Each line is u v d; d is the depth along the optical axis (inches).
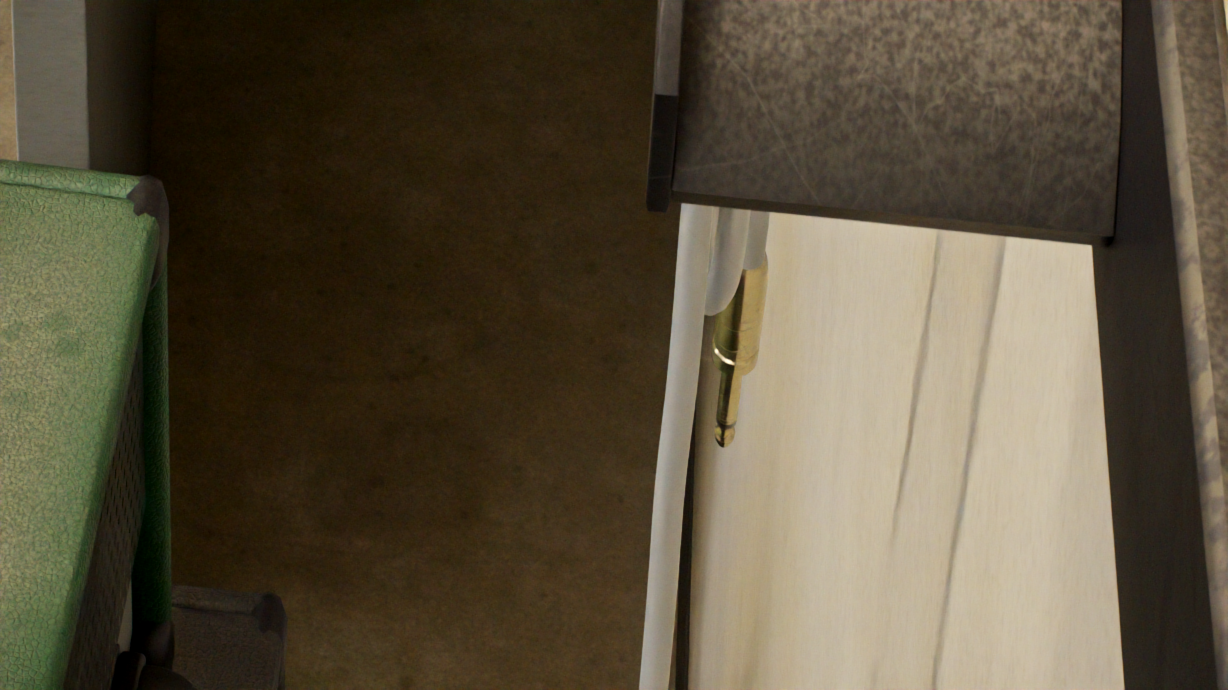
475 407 105.63
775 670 59.89
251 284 108.28
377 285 108.67
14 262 57.32
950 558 35.23
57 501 54.02
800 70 22.98
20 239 57.67
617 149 113.55
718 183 22.91
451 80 115.10
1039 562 28.87
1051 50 23.10
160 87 113.80
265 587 100.40
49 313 56.62
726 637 76.16
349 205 110.89
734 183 22.91
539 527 102.71
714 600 82.49
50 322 56.49
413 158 112.53
